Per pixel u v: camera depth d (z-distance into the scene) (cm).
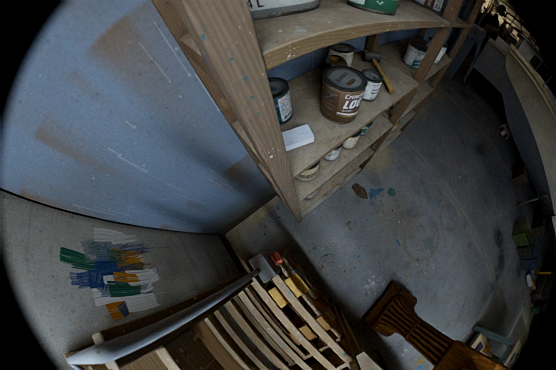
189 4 5.5
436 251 135.7
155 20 18.1
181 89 39.5
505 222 111.3
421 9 22.5
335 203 174.2
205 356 11.8
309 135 48.6
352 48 48.6
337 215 169.8
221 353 51.4
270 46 13.4
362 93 39.4
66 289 14.6
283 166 37.6
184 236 107.7
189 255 98.1
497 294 78.3
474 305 91.1
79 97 16.4
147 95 32.9
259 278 43.4
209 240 139.1
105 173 37.3
